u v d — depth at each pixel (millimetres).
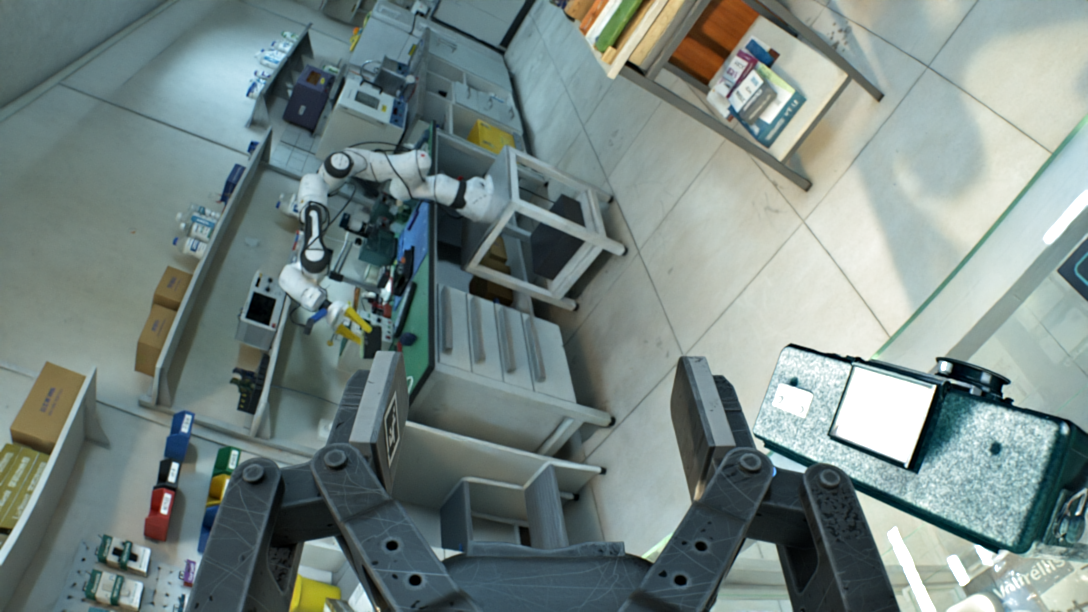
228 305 2431
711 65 2179
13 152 2207
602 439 2316
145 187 2598
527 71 4788
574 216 2677
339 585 1728
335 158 2168
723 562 107
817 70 1661
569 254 2671
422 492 2204
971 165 1297
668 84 2758
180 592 1478
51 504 1364
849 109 1728
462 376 2010
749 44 1979
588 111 3454
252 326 2153
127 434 1749
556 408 2168
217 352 2231
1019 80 1208
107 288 2089
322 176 2206
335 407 2387
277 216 3029
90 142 2558
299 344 2515
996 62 1277
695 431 154
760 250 1908
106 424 1720
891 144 1550
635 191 2710
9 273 1827
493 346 2219
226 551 107
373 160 2322
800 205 1809
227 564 104
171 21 3873
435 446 2039
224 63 3848
